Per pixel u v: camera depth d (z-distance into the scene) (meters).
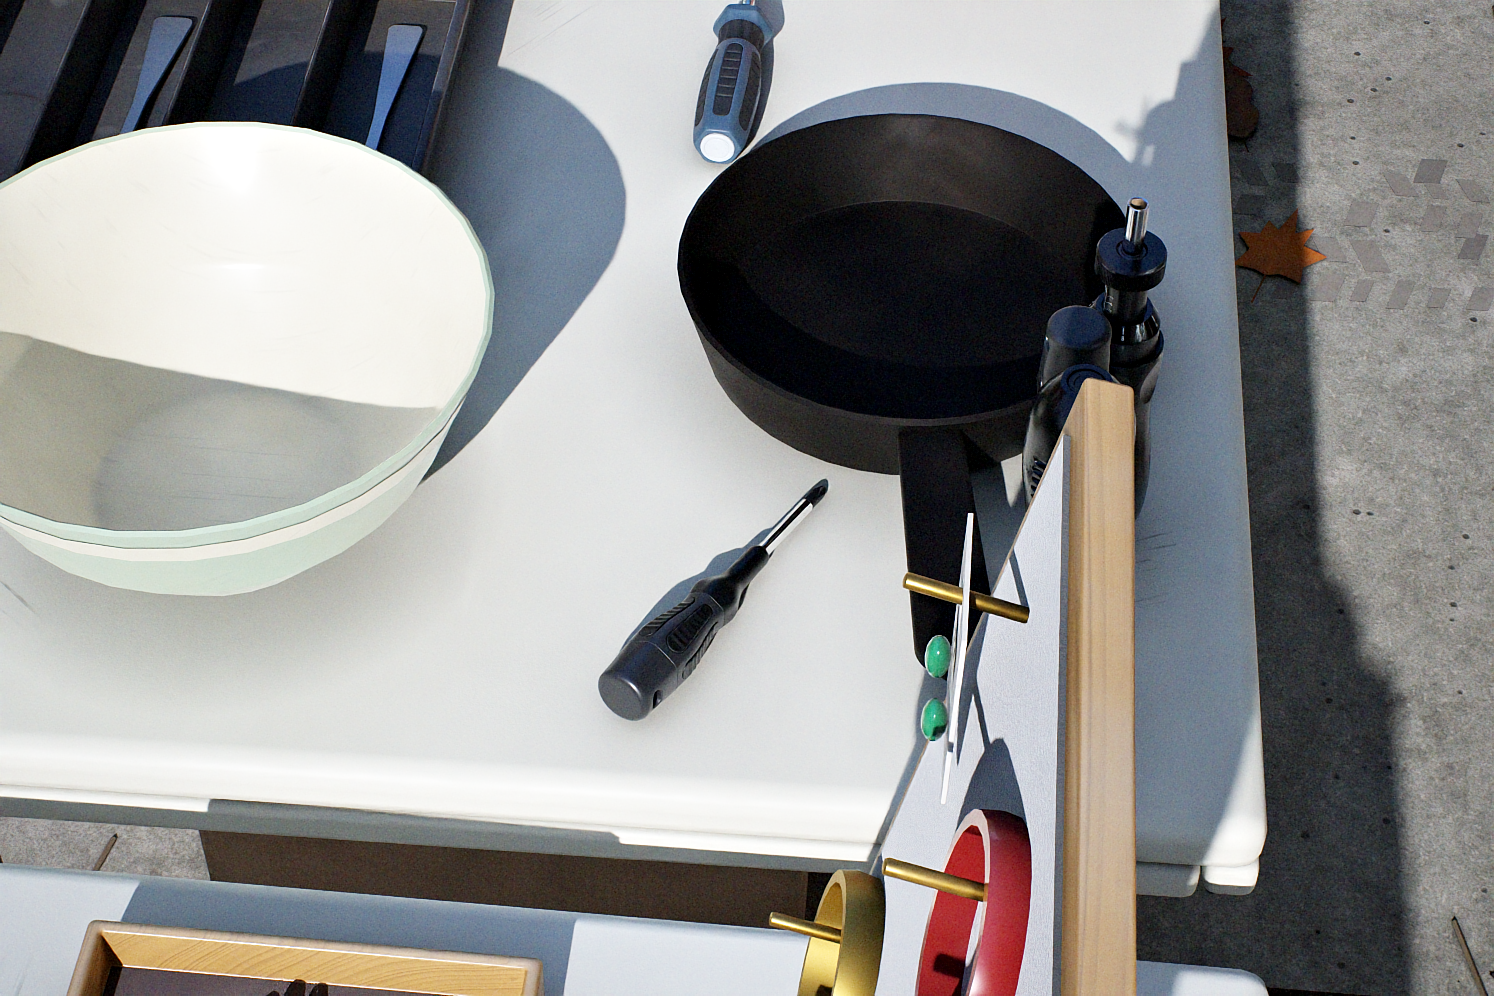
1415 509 2.214
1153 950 1.924
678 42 1.428
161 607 1.162
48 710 1.124
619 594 1.169
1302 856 1.980
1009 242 1.315
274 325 1.235
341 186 1.208
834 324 1.275
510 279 1.303
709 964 1.042
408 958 1.013
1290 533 2.195
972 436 1.185
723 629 1.156
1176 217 1.337
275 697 1.129
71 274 1.208
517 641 1.151
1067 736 0.649
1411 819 2.003
